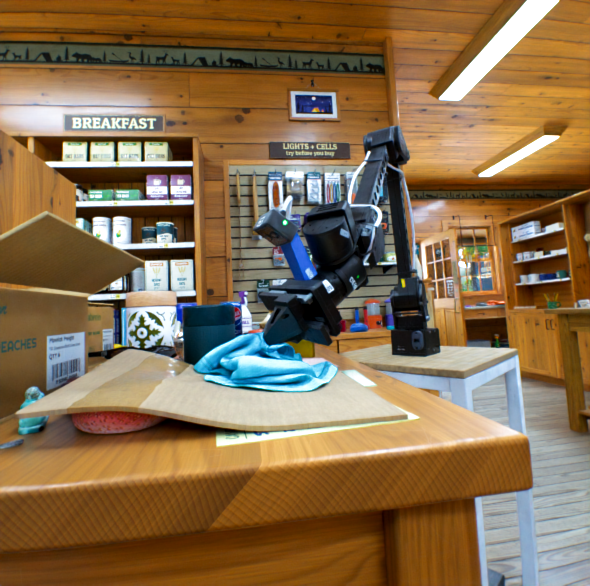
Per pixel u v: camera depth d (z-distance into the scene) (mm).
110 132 2126
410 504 202
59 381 393
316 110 2611
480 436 217
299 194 2466
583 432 2354
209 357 410
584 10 2479
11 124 2347
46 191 832
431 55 2908
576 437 2278
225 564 227
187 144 2279
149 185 2146
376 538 241
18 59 2394
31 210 769
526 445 213
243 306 2060
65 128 2095
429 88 3358
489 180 6017
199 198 2167
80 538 179
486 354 842
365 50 2728
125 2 2269
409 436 224
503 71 3153
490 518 1481
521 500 866
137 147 2163
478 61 2850
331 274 451
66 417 308
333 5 2379
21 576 212
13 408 314
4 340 306
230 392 327
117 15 2364
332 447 213
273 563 231
